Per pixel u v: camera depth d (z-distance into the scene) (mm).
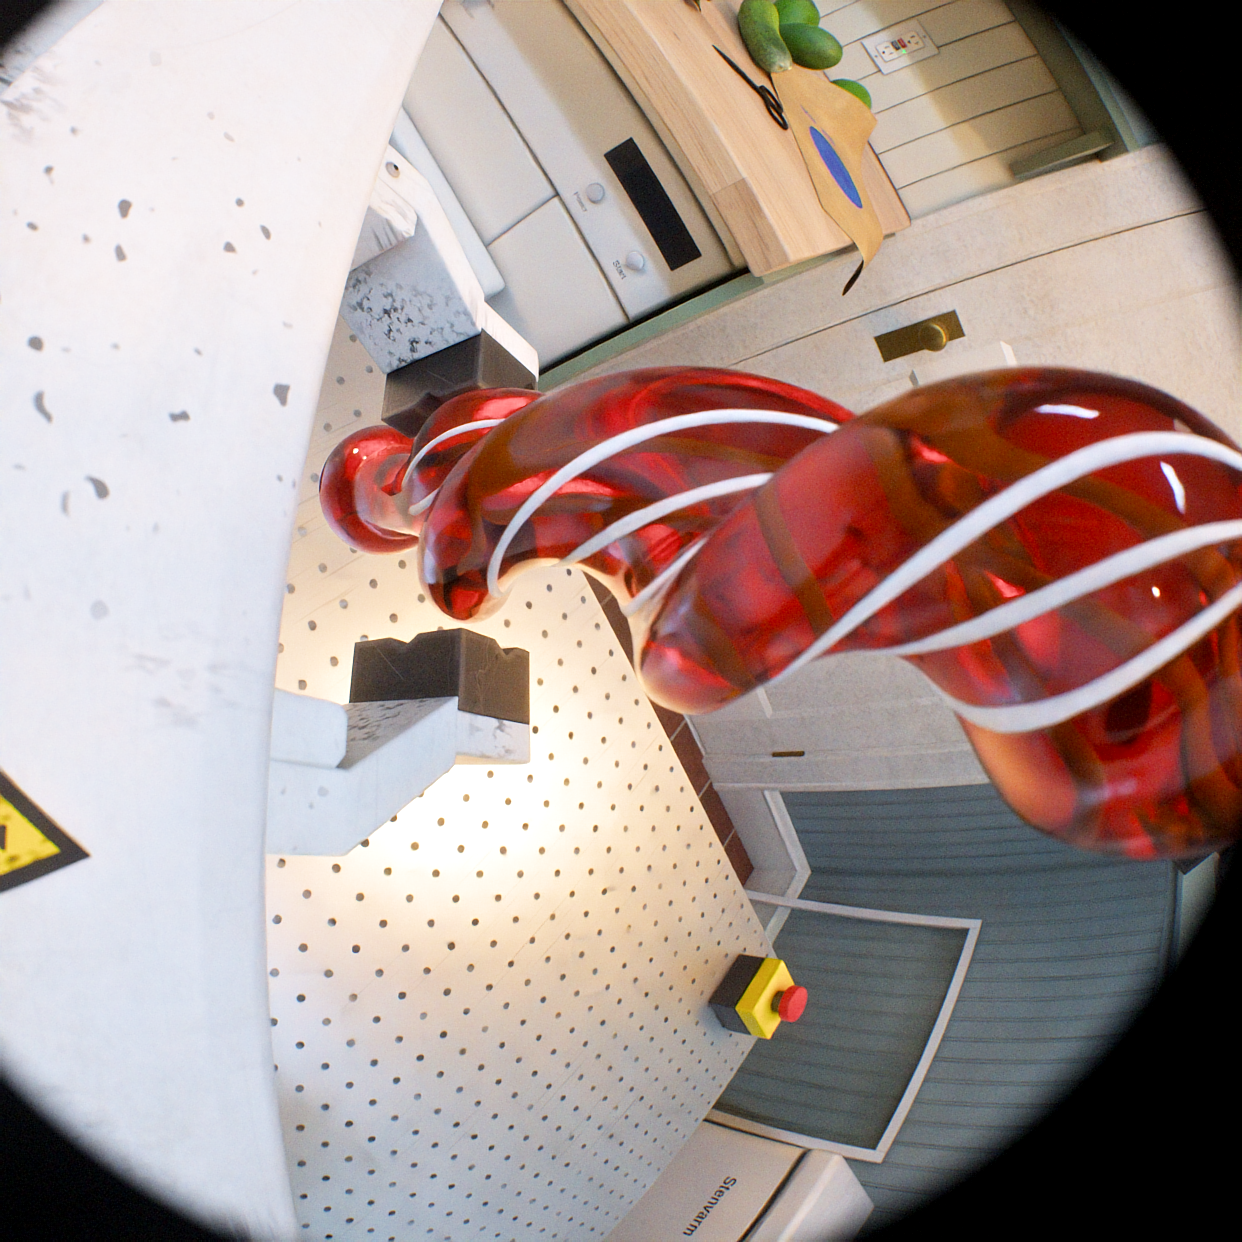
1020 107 639
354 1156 301
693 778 1772
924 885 1475
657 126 446
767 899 1660
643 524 51
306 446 51
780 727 1603
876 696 1393
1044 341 839
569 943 463
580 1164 415
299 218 50
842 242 502
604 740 528
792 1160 573
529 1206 369
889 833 1527
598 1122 439
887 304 987
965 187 782
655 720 569
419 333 93
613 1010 478
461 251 88
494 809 444
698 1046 539
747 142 405
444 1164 339
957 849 1405
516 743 81
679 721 1769
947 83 695
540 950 444
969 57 641
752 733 1671
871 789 1477
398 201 76
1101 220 647
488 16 456
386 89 64
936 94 718
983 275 852
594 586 1638
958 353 949
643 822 539
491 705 79
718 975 575
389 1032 351
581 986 461
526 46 458
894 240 900
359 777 57
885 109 790
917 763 1363
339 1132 302
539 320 616
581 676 521
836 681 1445
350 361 430
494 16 453
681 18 411
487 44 475
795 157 483
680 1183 611
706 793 1800
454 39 492
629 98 446
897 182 851
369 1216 285
